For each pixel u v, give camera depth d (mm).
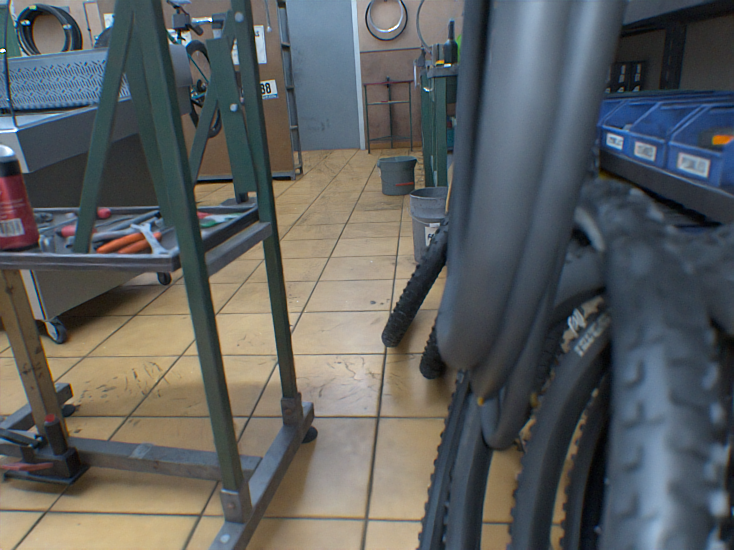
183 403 1482
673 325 327
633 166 901
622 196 457
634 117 1052
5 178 848
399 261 2539
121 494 1154
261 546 998
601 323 639
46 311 1834
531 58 281
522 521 742
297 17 6717
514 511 763
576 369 686
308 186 4656
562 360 715
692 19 1284
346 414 1382
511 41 282
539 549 763
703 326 338
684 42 1336
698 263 420
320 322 1935
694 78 1294
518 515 749
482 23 742
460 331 448
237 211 1091
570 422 753
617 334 354
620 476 301
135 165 2189
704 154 686
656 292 348
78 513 1109
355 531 1017
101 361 1754
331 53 6824
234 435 913
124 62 711
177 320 2037
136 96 747
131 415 1443
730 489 750
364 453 1231
